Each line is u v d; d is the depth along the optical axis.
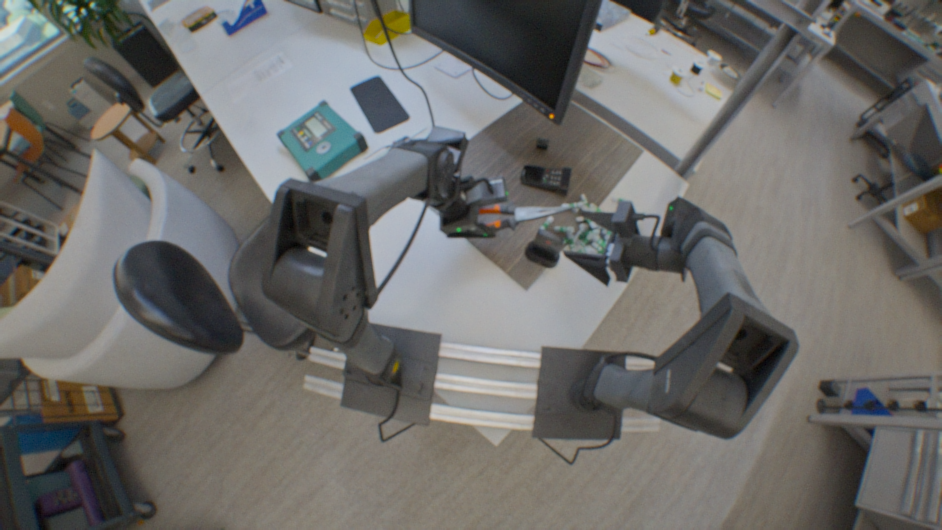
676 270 0.446
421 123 0.889
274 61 1.074
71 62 1.840
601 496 1.188
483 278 0.715
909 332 1.428
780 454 1.194
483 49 0.599
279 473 1.183
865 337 1.428
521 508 1.176
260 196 1.767
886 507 0.638
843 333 1.447
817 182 1.960
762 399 0.195
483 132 0.872
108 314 0.741
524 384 0.602
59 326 0.598
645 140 0.922
